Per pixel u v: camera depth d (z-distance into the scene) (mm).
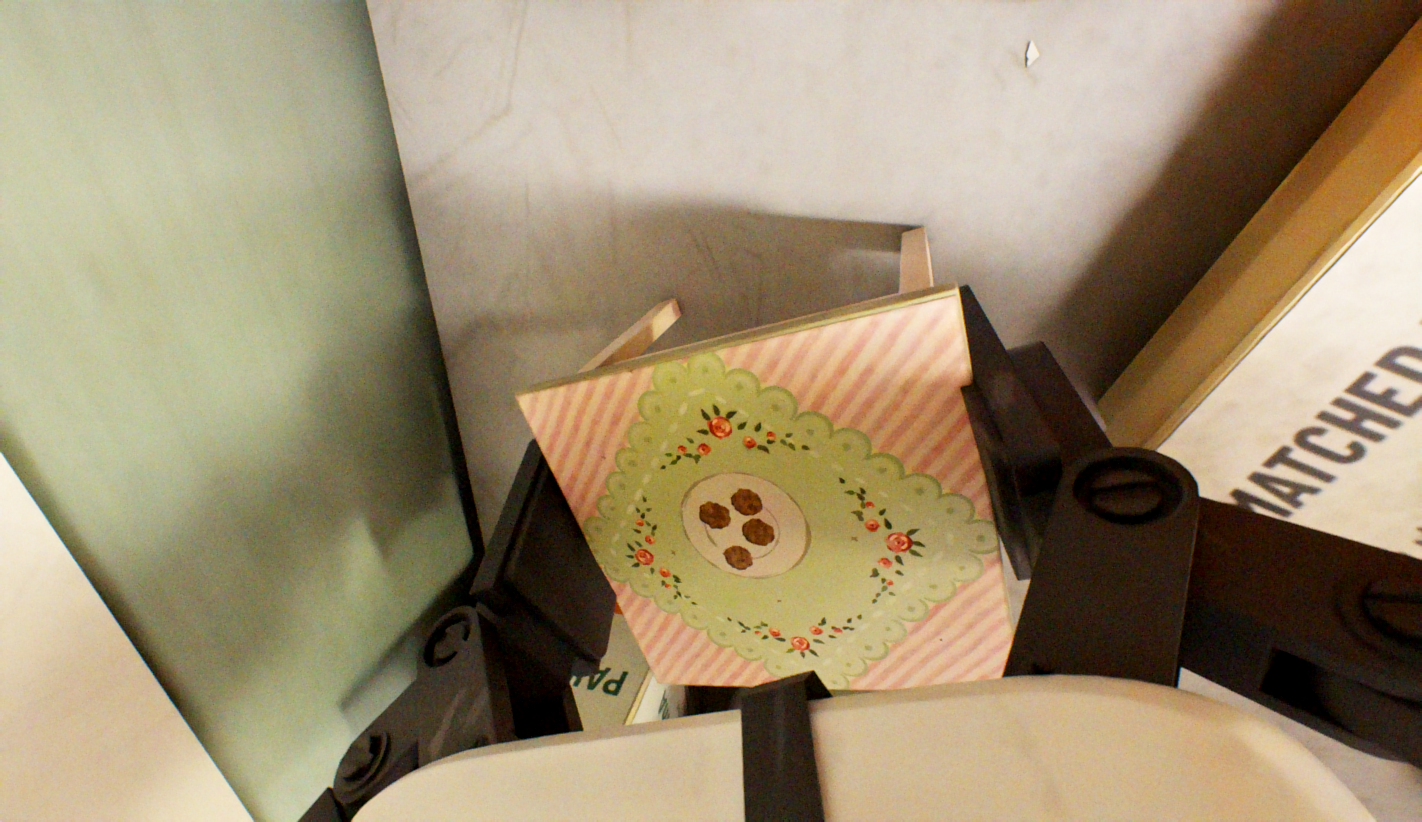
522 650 97
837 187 133
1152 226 119
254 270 139
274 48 135
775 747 52
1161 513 61
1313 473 100
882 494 93
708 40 127
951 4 112
